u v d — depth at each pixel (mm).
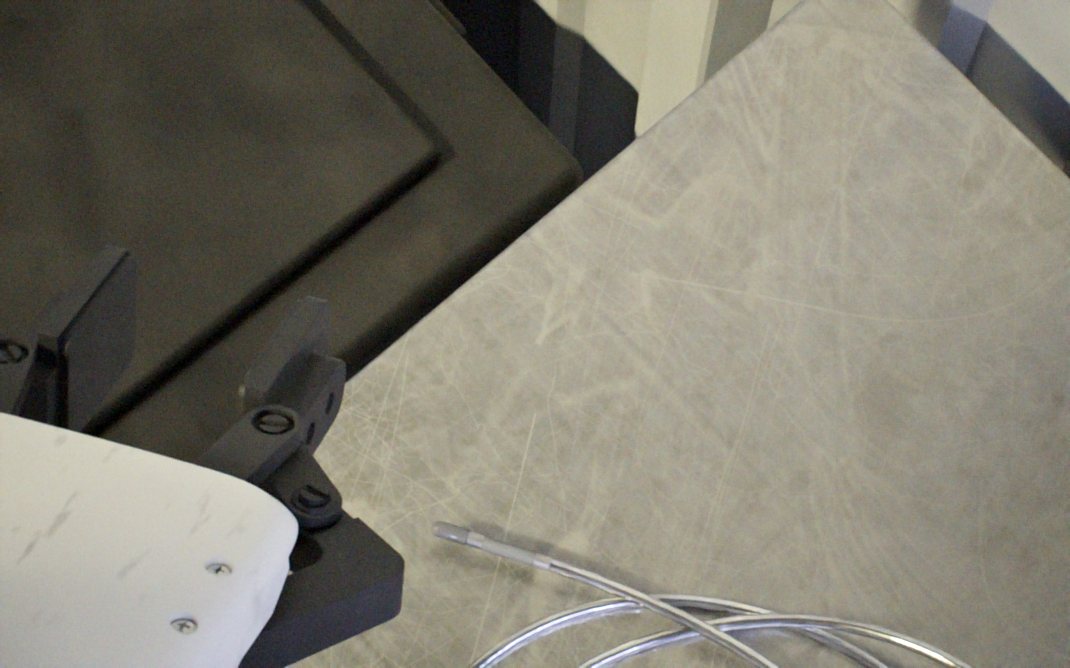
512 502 937
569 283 959
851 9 990
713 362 953
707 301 959
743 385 951
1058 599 932
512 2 1406
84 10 1274
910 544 936
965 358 955
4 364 679
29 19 1272
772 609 929
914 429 947
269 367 683
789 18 989
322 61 1270
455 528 922
